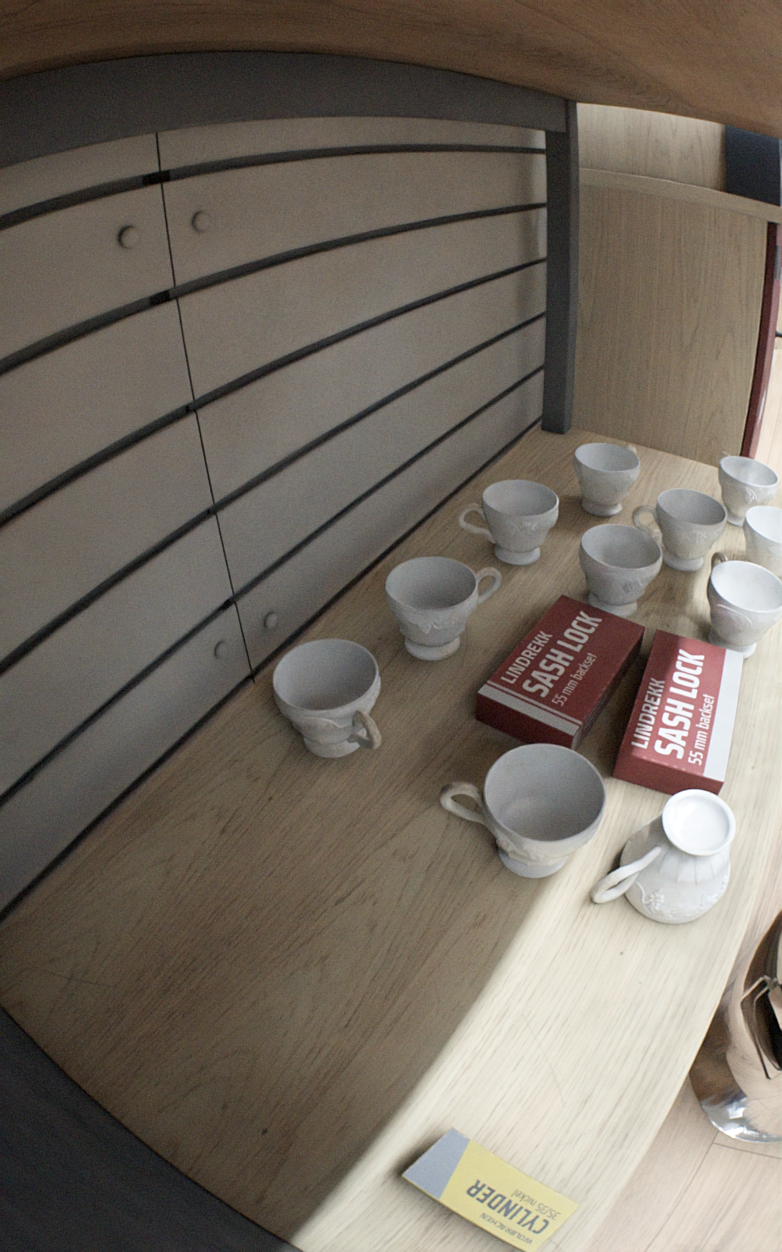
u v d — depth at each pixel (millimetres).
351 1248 291
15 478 417
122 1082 382
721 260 853
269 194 502
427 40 338
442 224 735
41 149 258
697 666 616
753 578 674
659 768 537
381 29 296
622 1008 414
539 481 964
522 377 1077
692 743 547
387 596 661
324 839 543
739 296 873
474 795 487
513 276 933
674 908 447
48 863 549
